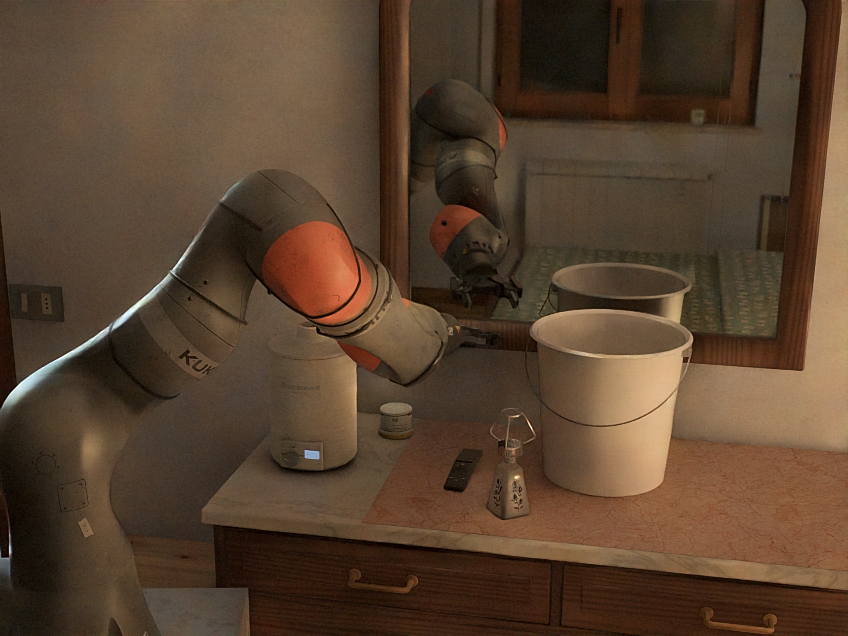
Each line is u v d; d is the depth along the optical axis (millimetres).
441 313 2101
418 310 1948
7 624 1684
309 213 1561
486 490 2076
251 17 2272
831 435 2269
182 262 1605
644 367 1970
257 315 2444
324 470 2146
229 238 1592
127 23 2326
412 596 1986
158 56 2332
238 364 2484
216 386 2509
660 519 1972
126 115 2380
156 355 1577
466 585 1955
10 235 2508
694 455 2229
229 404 2514
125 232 2452
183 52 2319
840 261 2176
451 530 1930
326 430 2117
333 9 2236
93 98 2384
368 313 1743
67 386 1608
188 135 2365
